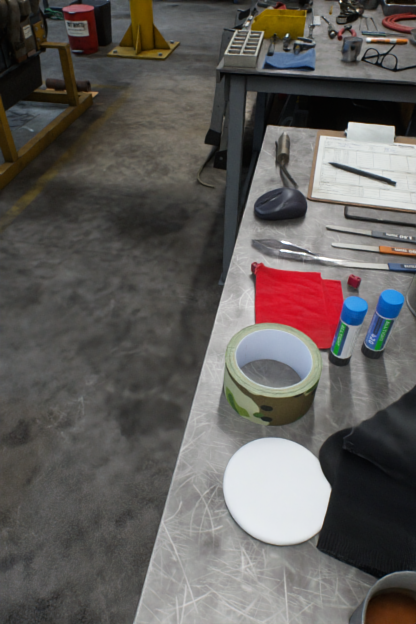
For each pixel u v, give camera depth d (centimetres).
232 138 157.1
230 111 151.0
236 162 162.8
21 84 303.9
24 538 124.7
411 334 59.2
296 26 162.4
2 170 264.0
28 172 278.6
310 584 38.3
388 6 190.2
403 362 55.8
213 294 197.5
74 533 125.7
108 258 216.0
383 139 100.3
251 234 75.7
